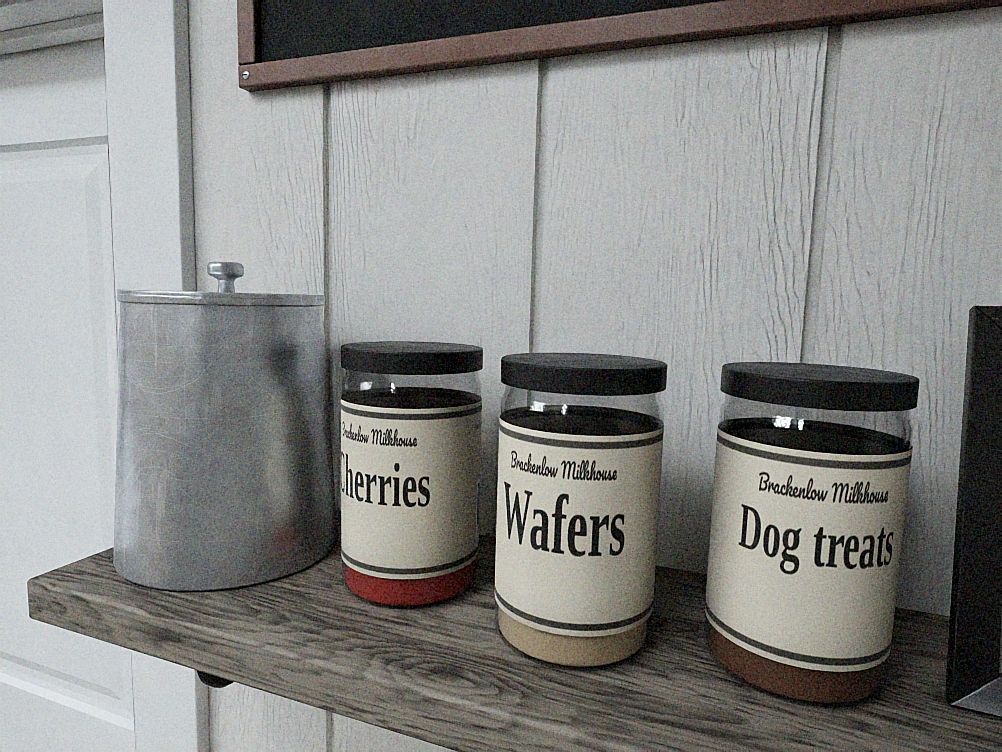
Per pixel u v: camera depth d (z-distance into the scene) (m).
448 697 0.329
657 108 0.469
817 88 0.430
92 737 0.904
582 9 0.475
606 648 0.351
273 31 0.576
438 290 0.549
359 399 0.467
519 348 0.528
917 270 0.420
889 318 0.429
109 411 0.834
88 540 0.867
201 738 0.697
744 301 0.461
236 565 0.438
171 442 0.425
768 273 0.453
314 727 0.652
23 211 0.847
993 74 0.395
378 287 0.571
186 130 0.623
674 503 0.494
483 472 0.552
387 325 0.571
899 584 0.443
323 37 0.558
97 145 0.791
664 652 0.376
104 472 0.845
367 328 0.579
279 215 0.602
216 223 0.630
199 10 0.611
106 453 0.842
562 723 0.310
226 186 0.621
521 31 0.486
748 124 0.448
